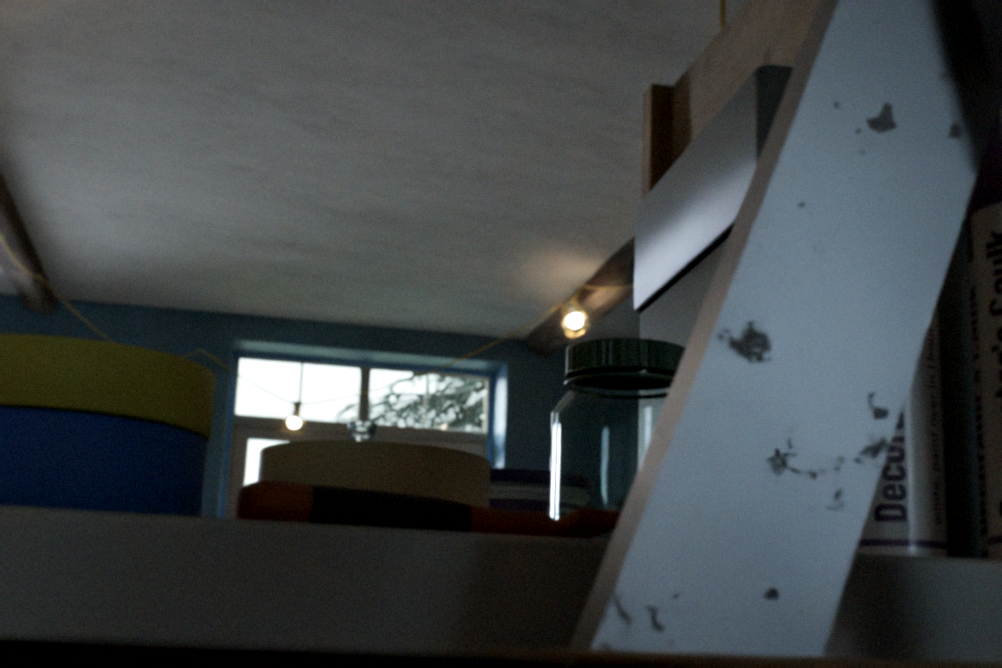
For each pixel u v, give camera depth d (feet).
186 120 16.725
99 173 18.815
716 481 1.096
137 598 1.264
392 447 1.802
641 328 3.003
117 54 14.838
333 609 1.304
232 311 26.754
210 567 1.286
